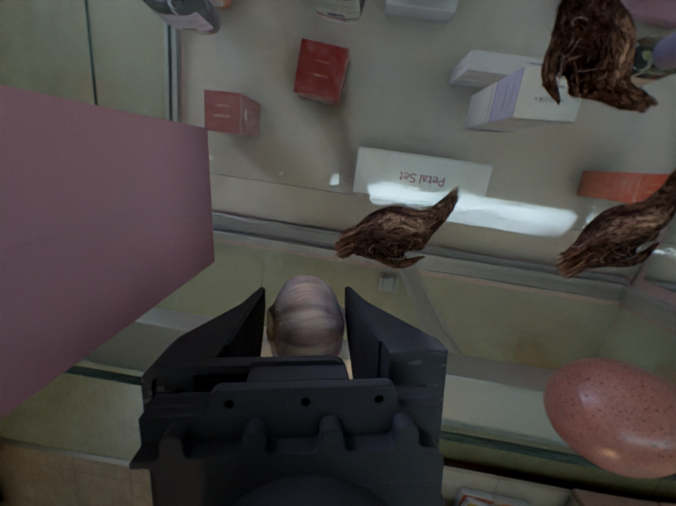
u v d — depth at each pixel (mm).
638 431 148
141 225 132
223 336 110
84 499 1681
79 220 102
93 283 107
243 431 79
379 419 85
